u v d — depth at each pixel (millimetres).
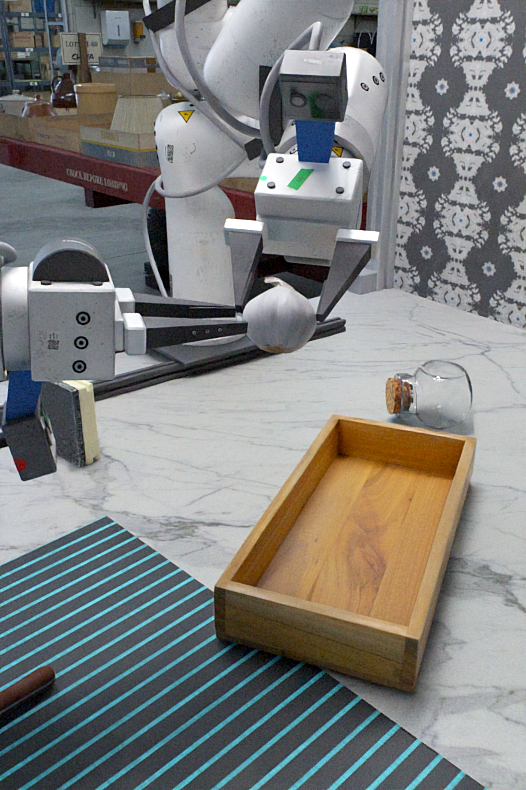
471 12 1140
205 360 1030
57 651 570
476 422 913
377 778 472
